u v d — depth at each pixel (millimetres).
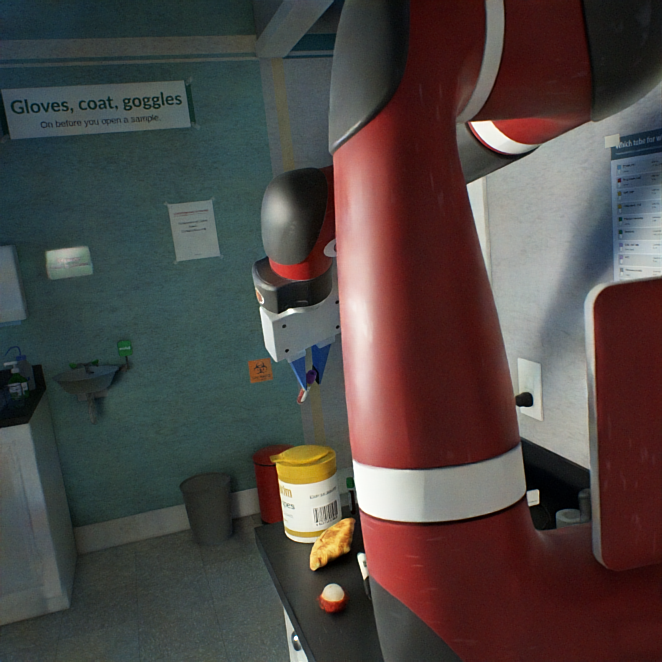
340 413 3647
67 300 3133
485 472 372
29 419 2588
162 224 3215
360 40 375
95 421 3054
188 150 3203
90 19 2992
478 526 371
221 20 3164
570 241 1205
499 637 369
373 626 989
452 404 367
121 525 3351
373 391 382
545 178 1246
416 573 377
